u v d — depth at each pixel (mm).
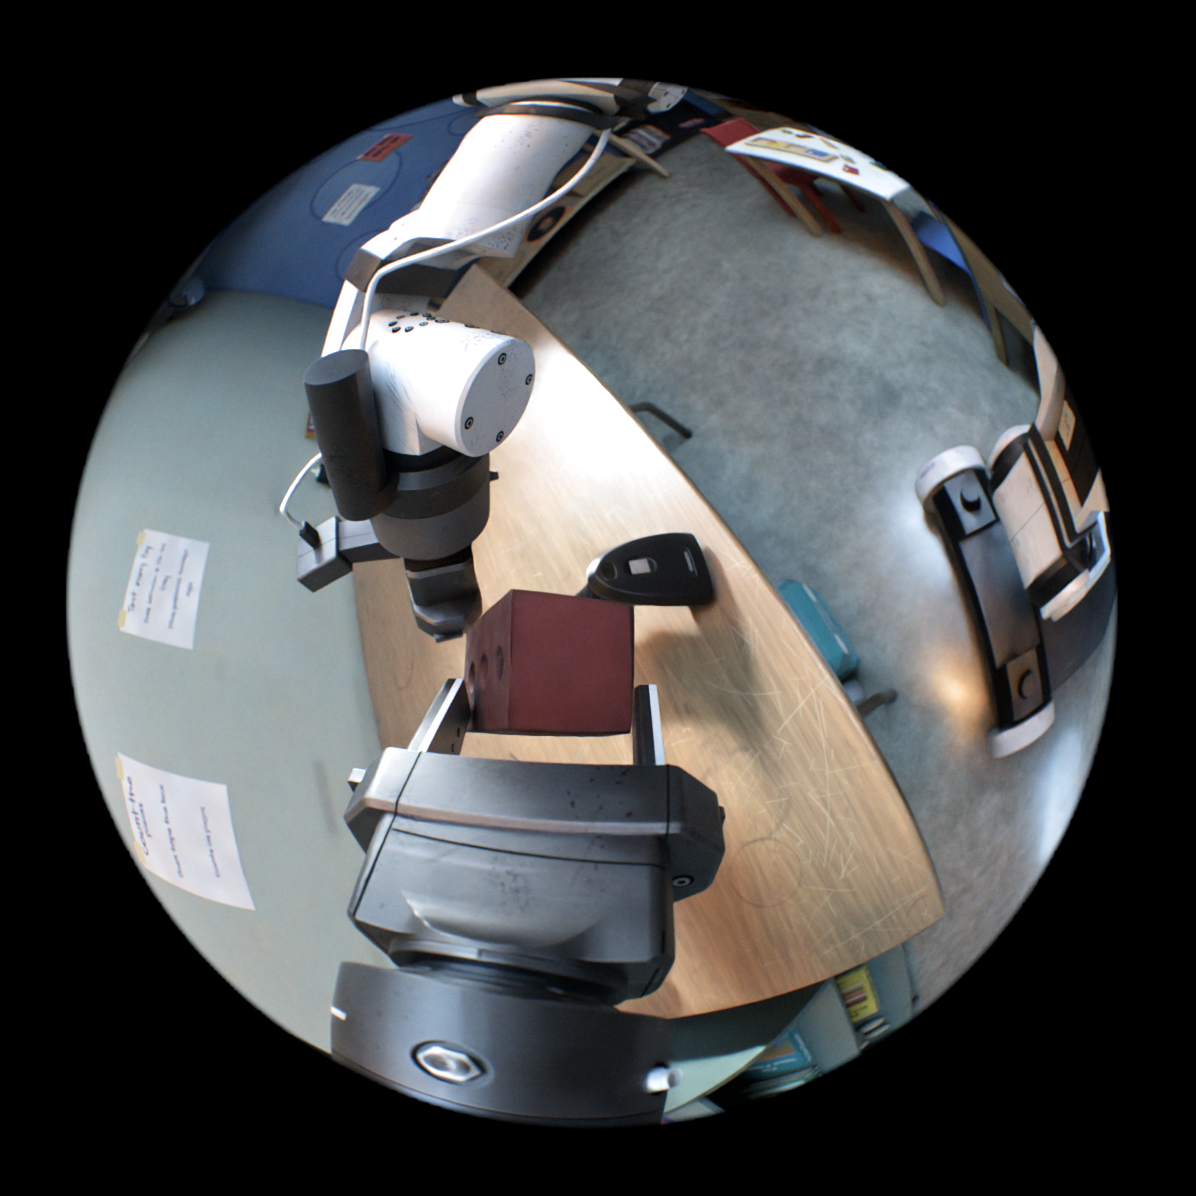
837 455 1033
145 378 682
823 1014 377
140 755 386
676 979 327
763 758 328
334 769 699
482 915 93
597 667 182
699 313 1387
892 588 910
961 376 763
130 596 514
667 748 388
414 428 219
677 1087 219
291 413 1227
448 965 80
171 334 858
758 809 322
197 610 659
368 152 1031
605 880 104
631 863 109
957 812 689
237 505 876
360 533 319
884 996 492
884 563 930
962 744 727
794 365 1131
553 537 527
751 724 340
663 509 428
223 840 448
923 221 484
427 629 361
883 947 211
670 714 392
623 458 471
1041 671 480
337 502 238
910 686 848
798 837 294
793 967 259
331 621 901
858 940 230
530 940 85
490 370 200
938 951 532
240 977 228
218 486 855
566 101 103
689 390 1383
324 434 195
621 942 88
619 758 421
